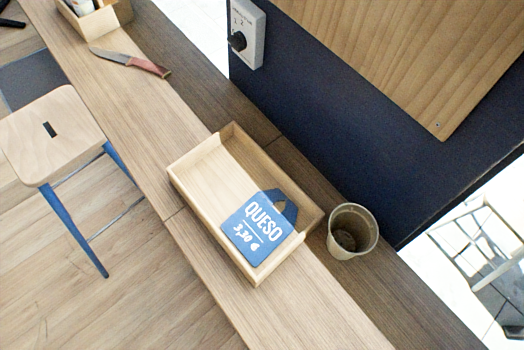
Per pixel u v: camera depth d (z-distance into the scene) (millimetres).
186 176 680
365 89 506
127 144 720
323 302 580
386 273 612
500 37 309
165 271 1603
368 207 664
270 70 693
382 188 597
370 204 653
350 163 636
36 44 2335
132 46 876
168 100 789
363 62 460
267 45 654
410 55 396
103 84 803
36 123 1088
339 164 668
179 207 654
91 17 836
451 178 461
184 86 814
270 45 646
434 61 375
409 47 392
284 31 590
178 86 813
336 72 538
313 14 489
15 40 2344
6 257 1587
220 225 626
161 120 758
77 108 1129
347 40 463
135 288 1555
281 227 631
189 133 744
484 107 372
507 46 309
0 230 1651
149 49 874
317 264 613
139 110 769
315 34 508
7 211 1703
